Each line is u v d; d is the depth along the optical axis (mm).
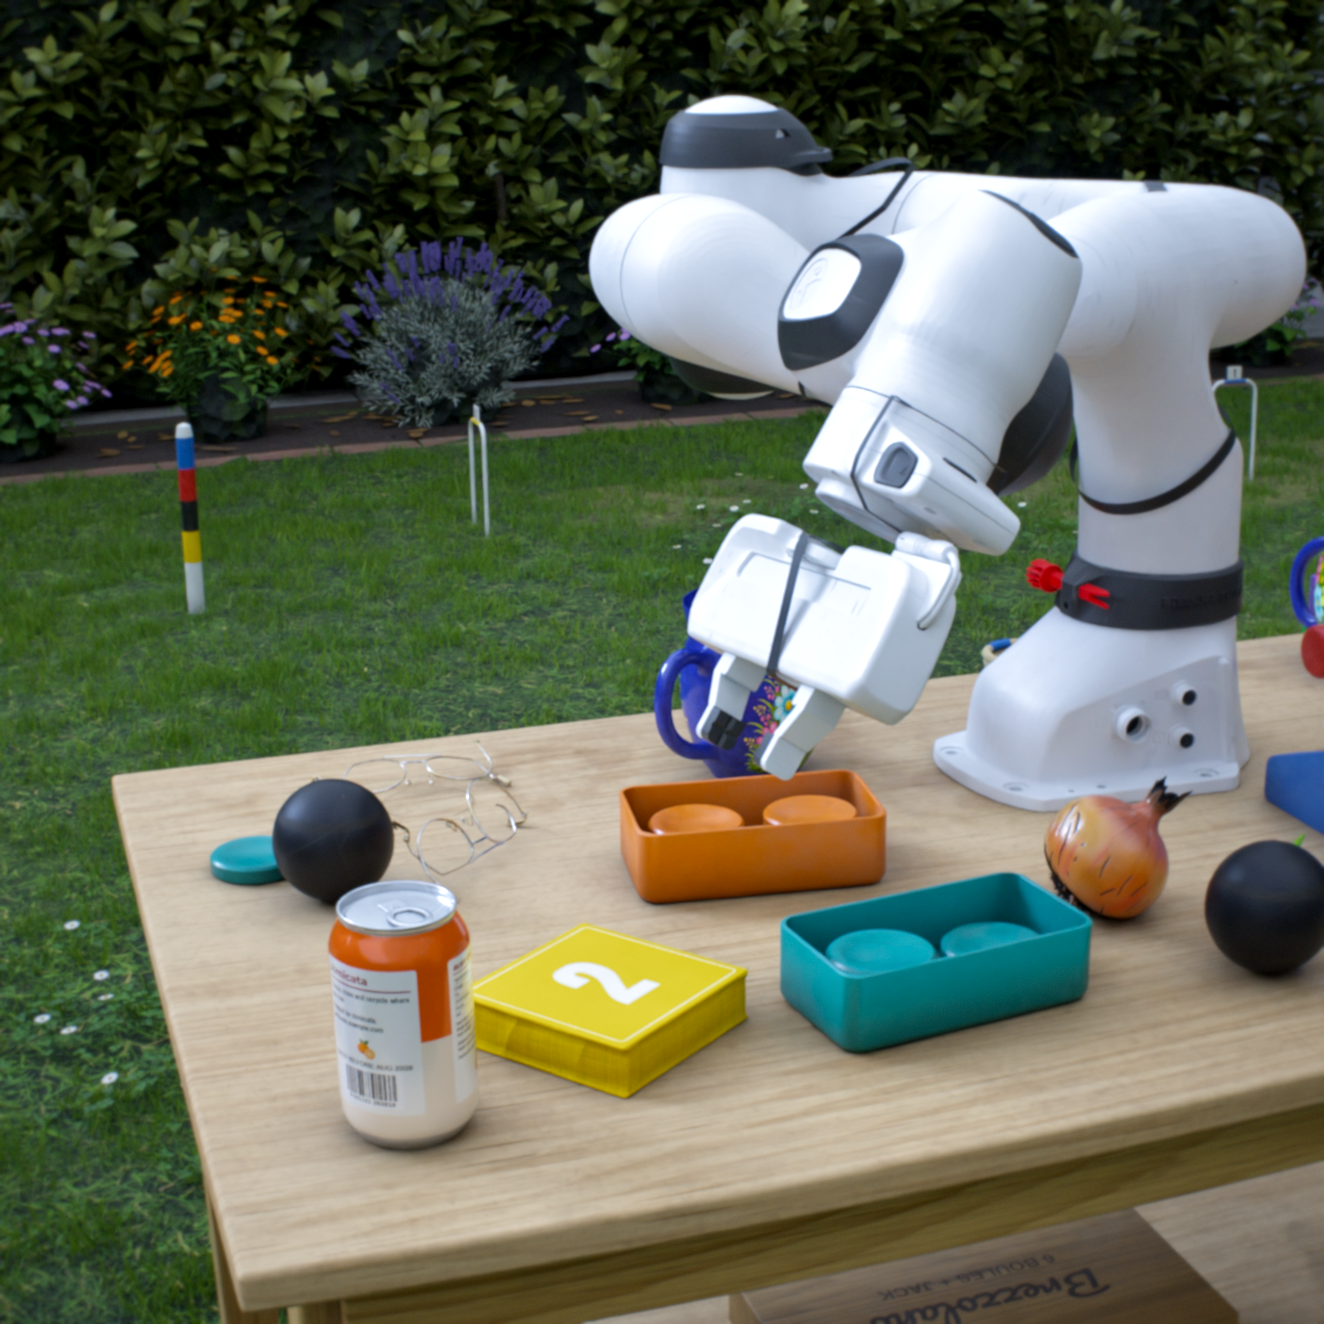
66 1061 2359
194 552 4060
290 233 6138
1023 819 1396
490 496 4996
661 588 4192
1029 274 1098
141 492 5122
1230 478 1422
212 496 5011
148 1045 2399
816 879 1287
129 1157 2158
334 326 6240
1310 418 5717
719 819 1310
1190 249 1348
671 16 6240
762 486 5046
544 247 6407
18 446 5437
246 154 6058
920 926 1184
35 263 5912
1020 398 1116
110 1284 1932
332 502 4945
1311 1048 1079
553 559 4437
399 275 6167
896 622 1035
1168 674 1427
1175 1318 1434
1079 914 1143
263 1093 1059
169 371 5434
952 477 1049
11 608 4160
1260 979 1159
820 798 1336
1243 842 1348
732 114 1519
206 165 6097
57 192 5885
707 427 5633
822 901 1278
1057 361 1229
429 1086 991
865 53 6482
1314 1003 1128
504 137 6303
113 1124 2224
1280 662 1705
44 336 5456
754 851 1275
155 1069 2289
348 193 6169
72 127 5976
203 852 1363
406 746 1552
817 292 1174
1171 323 1345
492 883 1312
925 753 1519
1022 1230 1076
